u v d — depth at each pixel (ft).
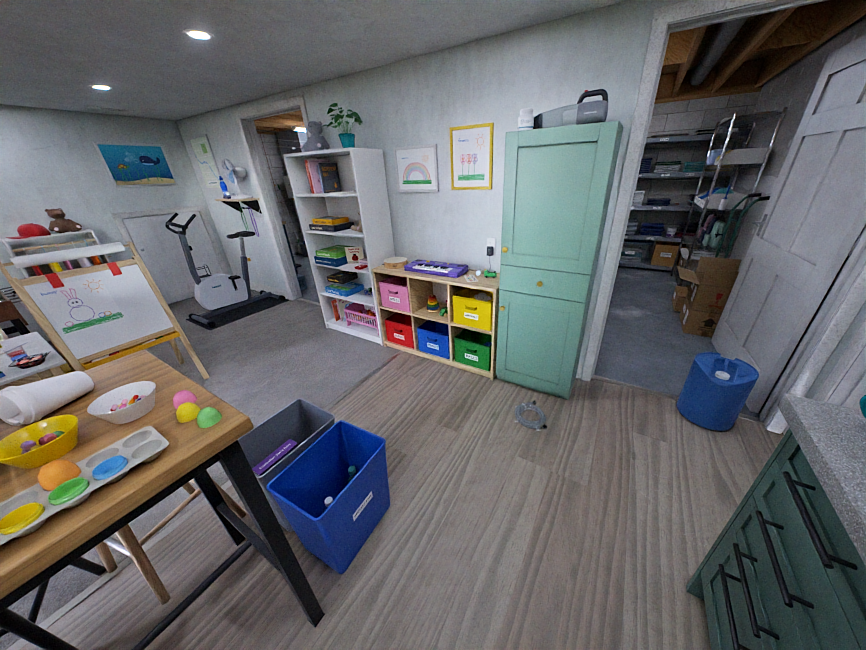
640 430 5.801
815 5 7.005
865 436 1.978
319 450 4.176
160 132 11.415
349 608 3.560
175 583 3.841
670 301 11.196
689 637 3.243
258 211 11.162
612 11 4.551
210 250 13.540
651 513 4.412
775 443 5.427
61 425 2.010
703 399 5.608
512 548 4.067
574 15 4.781
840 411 2.180
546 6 4.516
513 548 4.067
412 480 5.021
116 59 5.813
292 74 7.045
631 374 7.365
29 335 6.796
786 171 6.408
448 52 5.908
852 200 4.535
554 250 5.372
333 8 4.350
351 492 3.608
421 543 4.161
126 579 3.897
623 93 4.859
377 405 6.687
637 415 6.152
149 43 5.206
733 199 10.019
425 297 8.203
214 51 5.632
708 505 4.486
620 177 5.323
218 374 7.970
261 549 3.386
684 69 8.940
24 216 9.215
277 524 2.682
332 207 9.111
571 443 5.584
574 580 3.728
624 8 4.475
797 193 5.974
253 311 11.660
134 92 7.941
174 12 4.290
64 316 5.885
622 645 3.207
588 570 3.815
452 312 7.269
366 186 7.281
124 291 6.569
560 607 3.503
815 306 5.011
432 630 3.364
